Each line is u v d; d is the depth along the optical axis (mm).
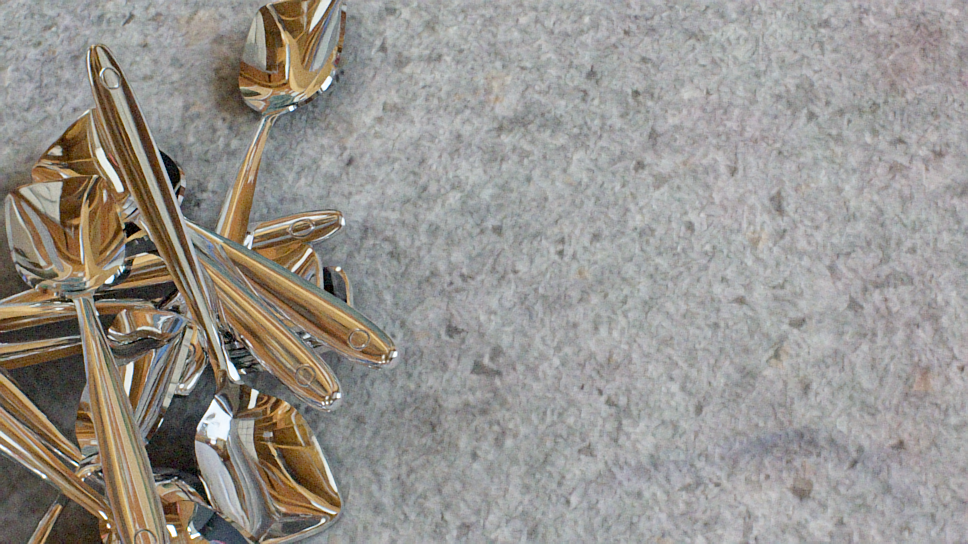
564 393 473
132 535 424
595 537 448
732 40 535
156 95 556
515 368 480
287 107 534
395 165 526
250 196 507
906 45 525
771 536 441
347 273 506
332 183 525
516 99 534
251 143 521
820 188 500
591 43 542
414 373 484
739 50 533
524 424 470
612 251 497
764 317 478
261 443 473
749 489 450
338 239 513
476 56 546
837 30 532
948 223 487
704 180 507
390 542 455
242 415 474
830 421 457
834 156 505
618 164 514
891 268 481
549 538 450
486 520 455
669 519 448
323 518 460
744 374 469
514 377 478
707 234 496
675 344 477
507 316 490
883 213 492
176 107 552
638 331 481
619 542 446
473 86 539
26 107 561
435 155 526
